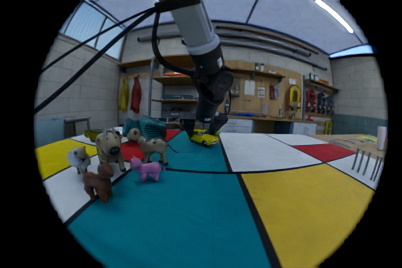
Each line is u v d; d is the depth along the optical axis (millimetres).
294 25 1507
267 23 1751
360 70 1007
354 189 79
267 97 2129
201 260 53
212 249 65
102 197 85
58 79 591
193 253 59
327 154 263
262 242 67
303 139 490
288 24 1553
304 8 932
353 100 1430
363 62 820
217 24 1945
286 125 1799
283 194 135
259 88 2106
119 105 1965
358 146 282
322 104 2161
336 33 1020
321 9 721
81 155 106
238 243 70
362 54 745
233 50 2029
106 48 86
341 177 130
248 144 409
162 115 1943
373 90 717
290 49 2000
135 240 58
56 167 86
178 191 148
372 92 763
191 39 142
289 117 1820
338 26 802
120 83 2088
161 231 78
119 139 143
